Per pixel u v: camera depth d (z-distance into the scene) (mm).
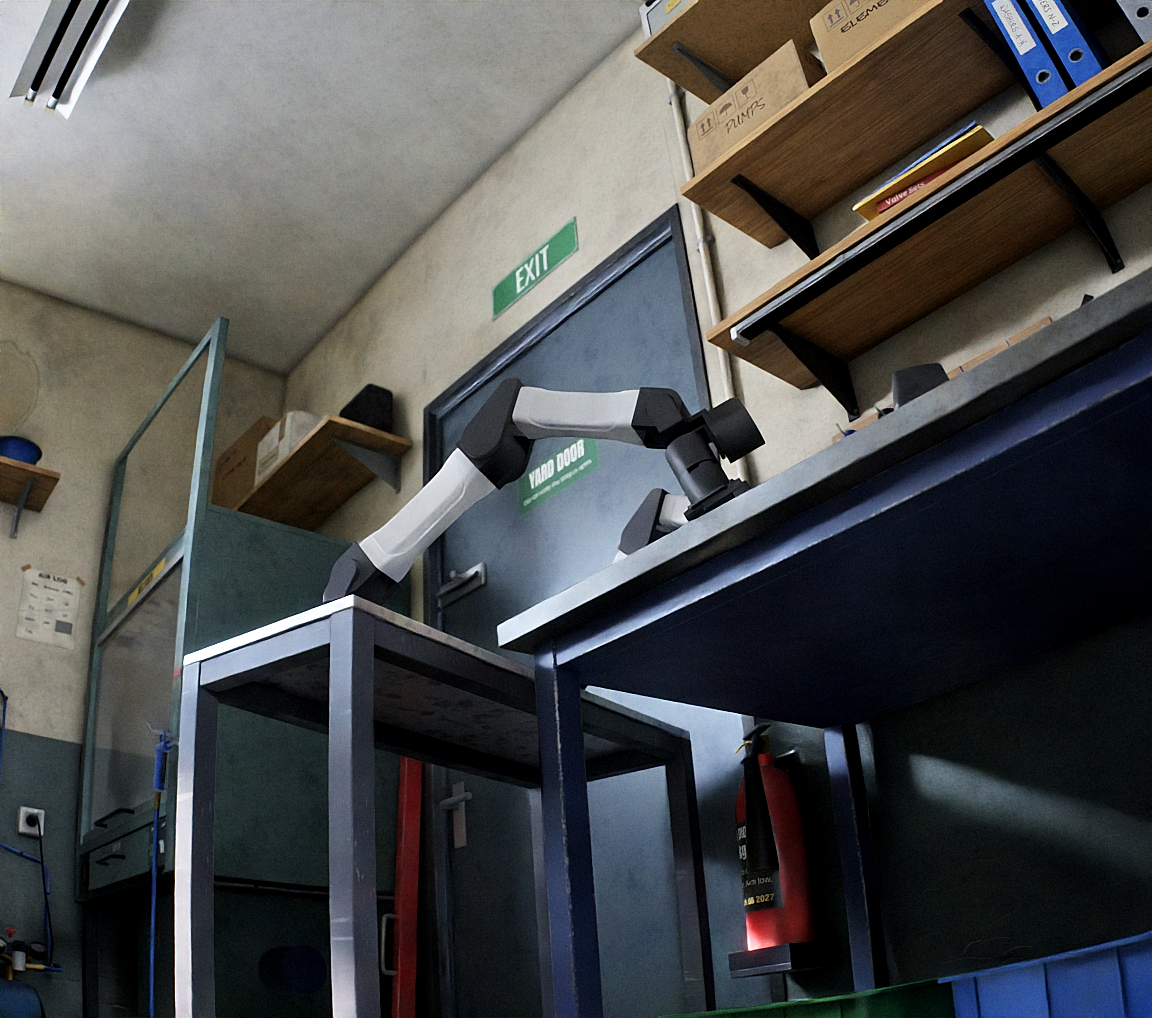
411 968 2352
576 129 2824
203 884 1244
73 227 3188
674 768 1826
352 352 3619
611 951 2002
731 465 2041
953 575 1096
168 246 3342
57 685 3006
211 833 1285
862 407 1818
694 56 2165
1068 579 1138
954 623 1235
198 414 3742
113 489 3334
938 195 1464
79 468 3333
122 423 3510
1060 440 844
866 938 1453
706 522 1073
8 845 2696
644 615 1162
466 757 1796
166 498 3525
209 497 3645
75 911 2753
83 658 3101
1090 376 801
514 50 2764
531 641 1290
